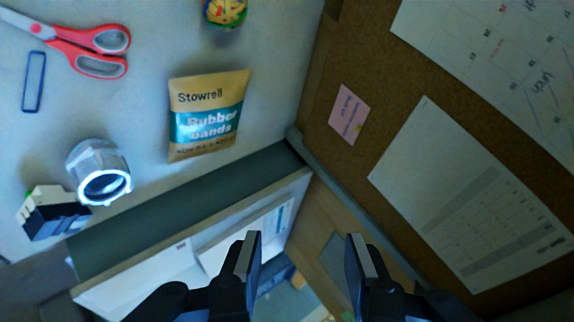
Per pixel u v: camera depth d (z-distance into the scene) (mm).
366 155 560
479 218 412
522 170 338
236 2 358
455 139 399
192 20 393
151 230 608
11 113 321
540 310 335
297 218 991
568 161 288
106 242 576
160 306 93
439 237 489
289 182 738
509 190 360
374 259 128
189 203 660
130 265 558
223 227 679
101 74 358
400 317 89
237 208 671
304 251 1054
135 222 613
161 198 657
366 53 466
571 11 230
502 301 427
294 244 1104
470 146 384
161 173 582
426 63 391
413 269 565
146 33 366
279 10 472
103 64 359
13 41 271
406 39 397
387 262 683
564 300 302
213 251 697
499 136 347
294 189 786
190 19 391
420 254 544
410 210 522
